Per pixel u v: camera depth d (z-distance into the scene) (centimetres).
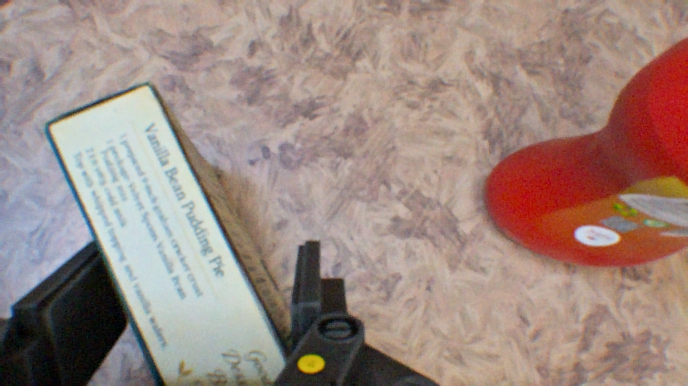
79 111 13.2
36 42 22.9
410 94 23.8
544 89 24.4
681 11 26.2
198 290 12.4
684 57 10.4
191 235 12.7
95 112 13.2
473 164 23.2
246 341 12.3
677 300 22.4
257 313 12.5
